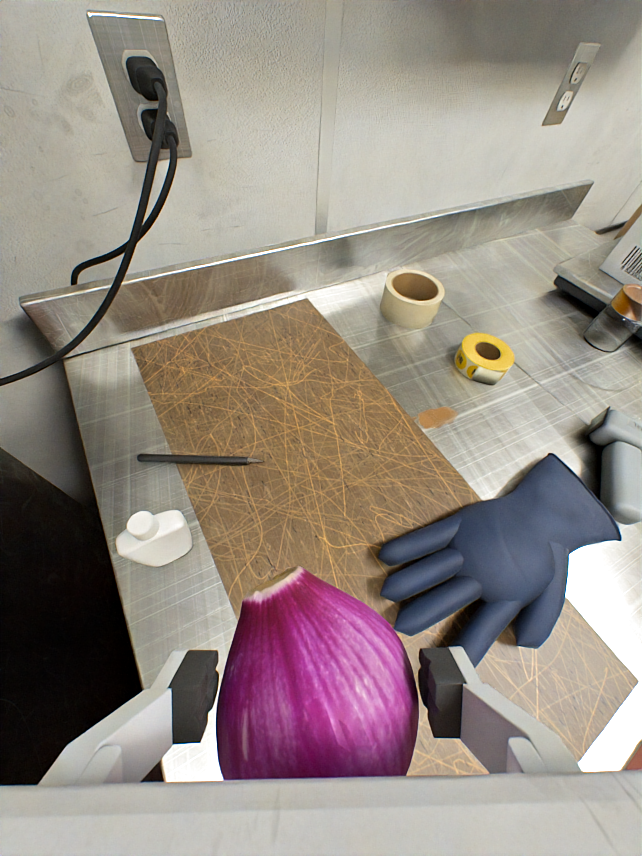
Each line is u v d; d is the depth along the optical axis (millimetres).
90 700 461
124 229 432
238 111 407
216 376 469
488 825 60
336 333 547
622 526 400
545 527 351
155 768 544
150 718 91
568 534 354
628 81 719
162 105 294
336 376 492
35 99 319
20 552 454
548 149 741
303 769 87
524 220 803
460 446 444
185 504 364
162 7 319
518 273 720
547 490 387
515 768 79
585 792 65
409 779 68
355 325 567
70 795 64
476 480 417
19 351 471
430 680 105
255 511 365
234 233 510
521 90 595
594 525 370
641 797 64
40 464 632
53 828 58
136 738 88
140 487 370
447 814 61
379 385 490
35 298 398
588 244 836
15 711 340
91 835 57
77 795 64
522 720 88
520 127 654
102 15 303
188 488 372
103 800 63
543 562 325
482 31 488
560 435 472
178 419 423
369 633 113
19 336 458
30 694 367
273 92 411
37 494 559
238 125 416
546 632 299
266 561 337
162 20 324
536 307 652
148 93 325
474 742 97
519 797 64
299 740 90
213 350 498
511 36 516
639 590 359
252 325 538
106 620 599
